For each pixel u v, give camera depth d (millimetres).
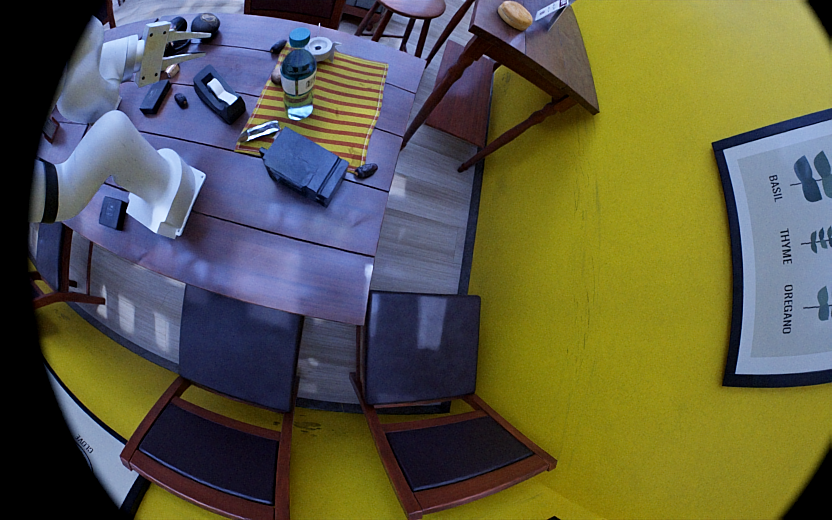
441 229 1428
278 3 527
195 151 336
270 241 410
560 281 836
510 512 466
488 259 1247
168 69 256
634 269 604
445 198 1462
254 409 711
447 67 1220
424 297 855
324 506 378
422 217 1386
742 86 305
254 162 403
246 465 319
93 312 357
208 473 221
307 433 708
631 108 669
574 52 769
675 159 526
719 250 395
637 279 590
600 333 650
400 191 1343
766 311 249
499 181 1312
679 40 467
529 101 1208
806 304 154
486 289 1205
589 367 646
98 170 85
